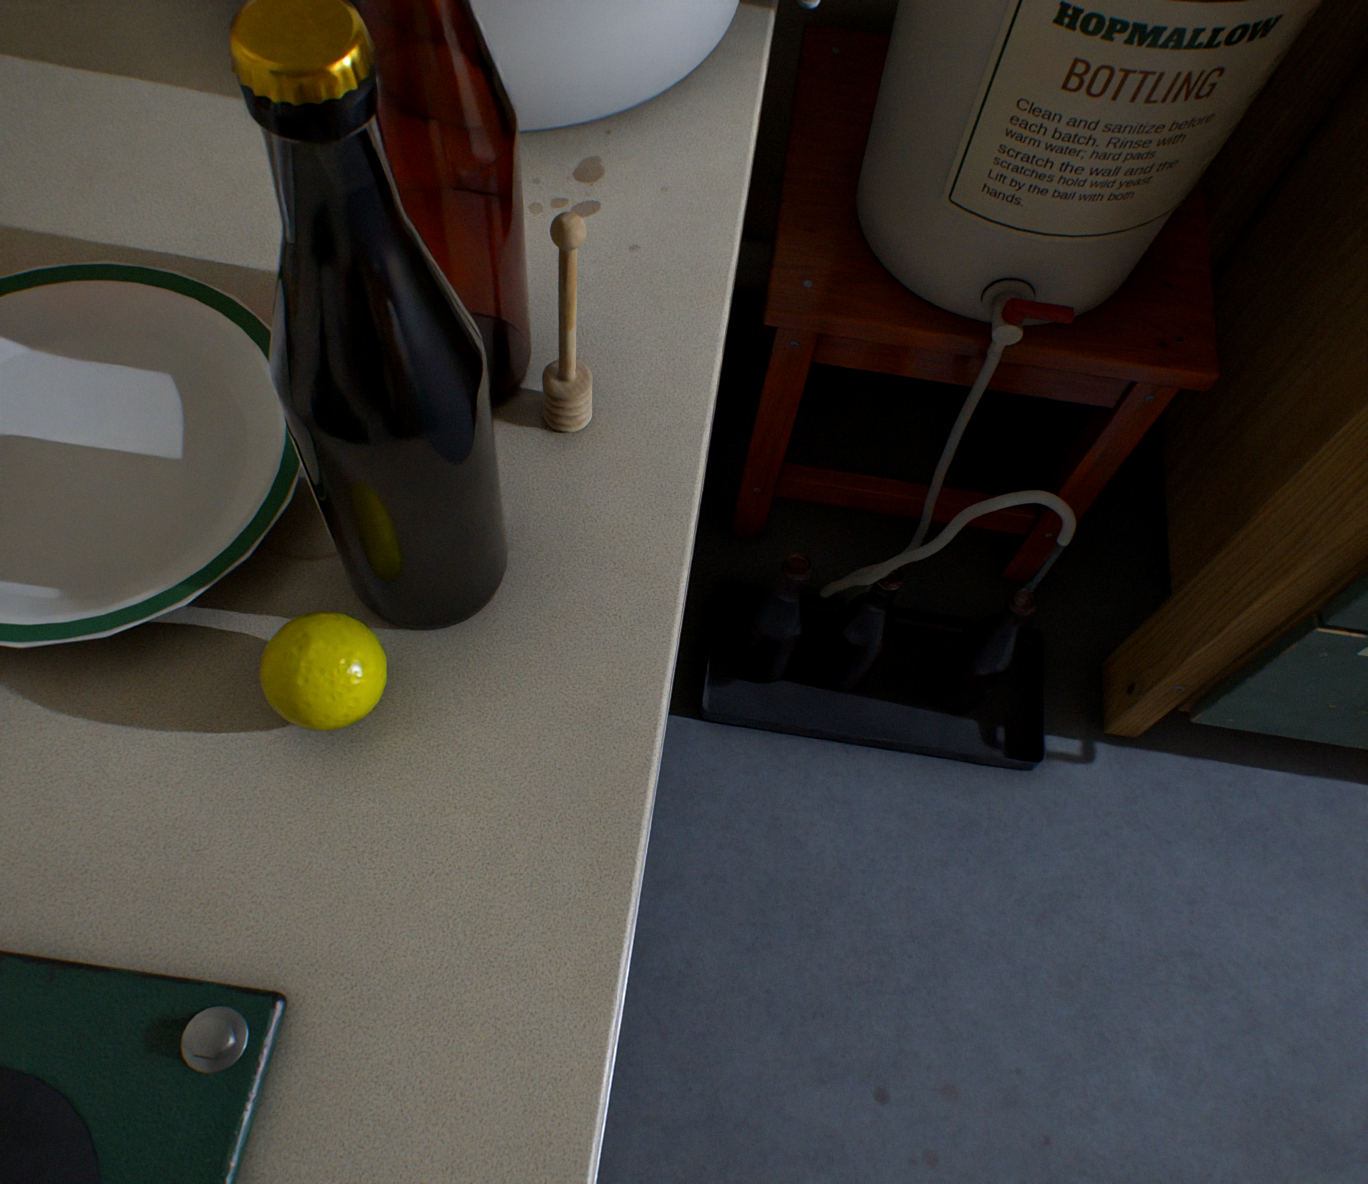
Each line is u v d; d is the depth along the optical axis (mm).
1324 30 1073
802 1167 1092
